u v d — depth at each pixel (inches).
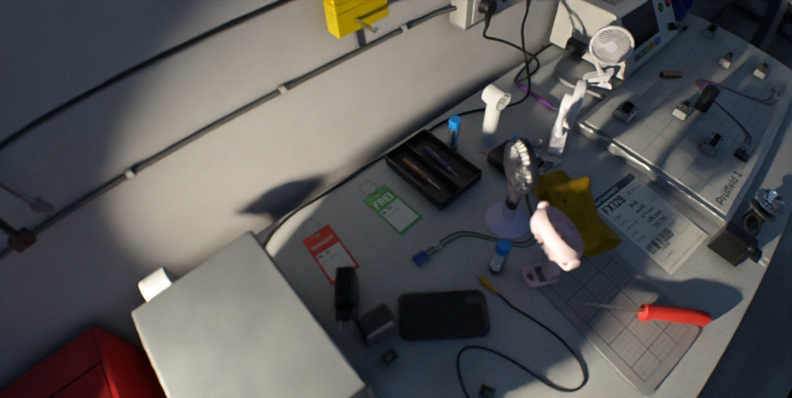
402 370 24.67
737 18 113.78
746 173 31.09
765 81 38.88
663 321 25.09
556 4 43.10
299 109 28.37
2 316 21.12
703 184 30.70
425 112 39.23
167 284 22.97
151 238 26.40
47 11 14.82
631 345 24.35
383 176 34.72
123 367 25.68
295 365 18.25
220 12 20.43
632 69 39.46
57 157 18.90
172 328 19.62
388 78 32.59
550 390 23.27
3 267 19.70
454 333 25.44
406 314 26.41
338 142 33.37
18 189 18.22
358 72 29.95
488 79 43.39
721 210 29.01
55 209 20.38
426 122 40.46
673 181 31.29
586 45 41.72
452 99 41.04
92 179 21.01
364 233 31.17
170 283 23.05
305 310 19.93
